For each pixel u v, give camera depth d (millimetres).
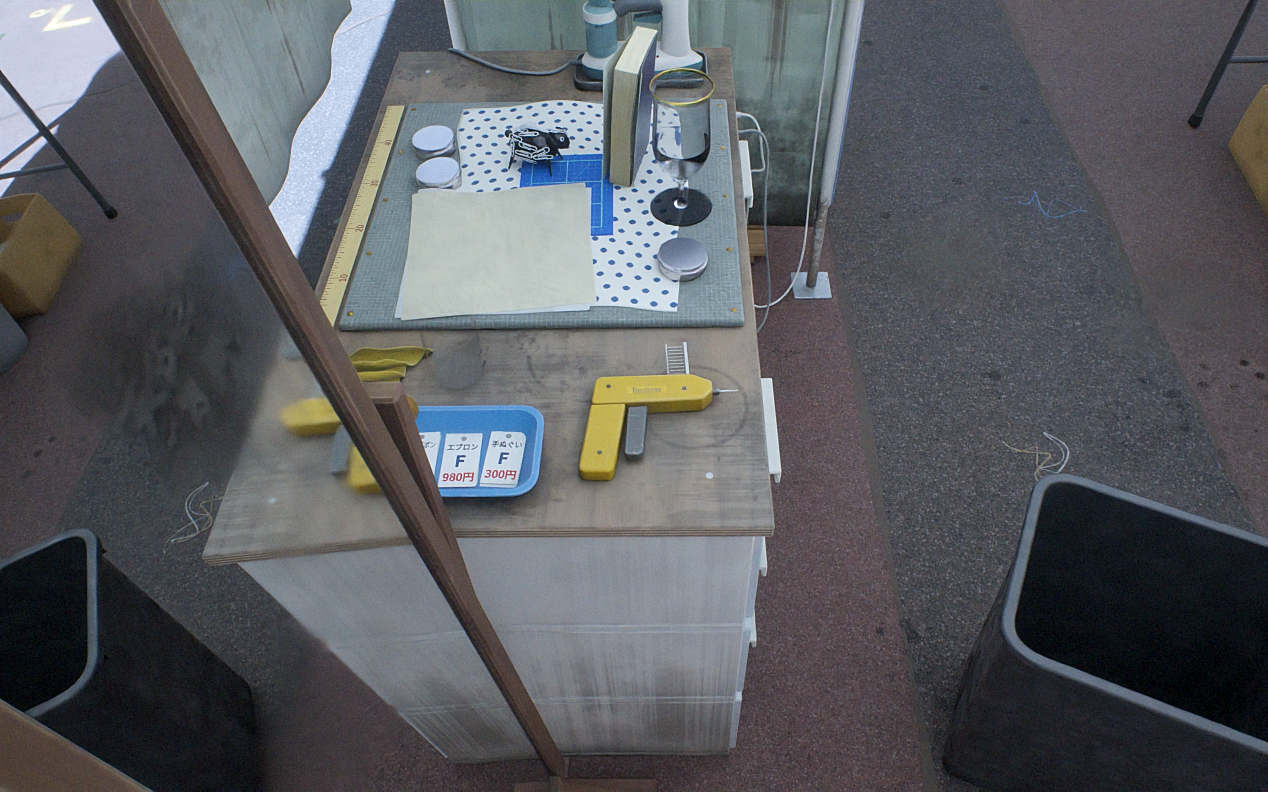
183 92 466
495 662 974
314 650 585
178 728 442
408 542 762
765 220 1912
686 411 1044
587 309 1133
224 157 501
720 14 1688
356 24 3091
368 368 1075
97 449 398
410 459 767
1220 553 1221
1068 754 1248
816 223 2074
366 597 670
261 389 540
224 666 484
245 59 1222
